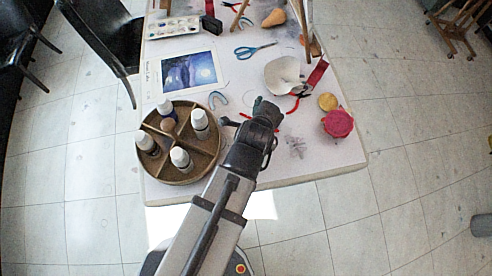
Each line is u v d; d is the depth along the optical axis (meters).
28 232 1.152
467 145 1.600
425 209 1.380
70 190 1.285
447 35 1.929
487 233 1.165
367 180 1.431
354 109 1.608
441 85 1.810
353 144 0.699
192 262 0.268
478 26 2.474
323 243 1.285
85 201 1.272
